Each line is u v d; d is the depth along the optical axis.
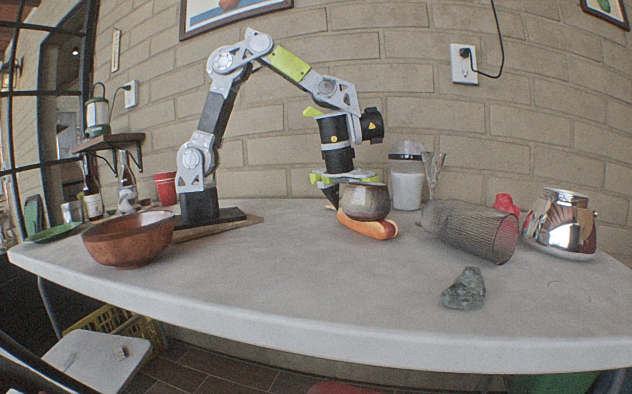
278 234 0.468
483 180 0.679
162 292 0.275
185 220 0.512
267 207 0.716
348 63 0.675
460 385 0.927
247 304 0.251
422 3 0.535
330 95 0.431
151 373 1.078
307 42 0.677
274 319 0.232
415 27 0.576
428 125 0.674
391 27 0.596
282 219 0.574
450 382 0.936
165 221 0.337
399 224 0.509
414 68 0.626
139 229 0.301
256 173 0.879
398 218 0.556
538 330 0.177
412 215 0.582
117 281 0.302
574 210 0.293
